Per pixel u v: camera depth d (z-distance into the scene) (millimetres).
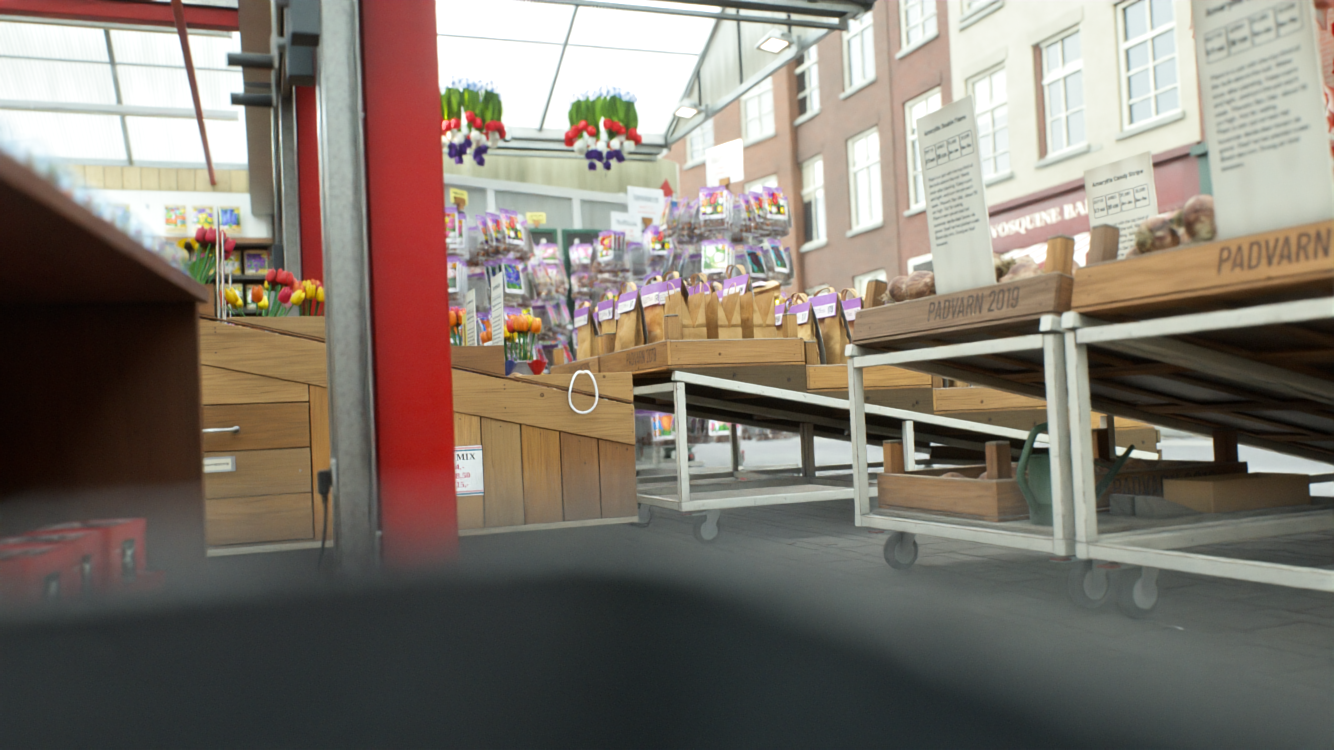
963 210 2470
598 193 9400
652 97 8818
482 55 8044
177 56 7117
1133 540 2142
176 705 135
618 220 8284
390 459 1967
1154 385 2832
